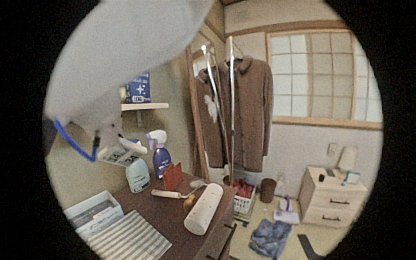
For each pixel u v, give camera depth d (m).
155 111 0.567
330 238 0.626
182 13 0.071
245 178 1.342
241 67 0.708
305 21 0.807
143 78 0.420
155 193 0.388
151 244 0.218
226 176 0.763
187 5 0.072
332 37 0.752
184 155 0.791
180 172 0.502
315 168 0.986
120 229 0.241
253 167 0.795
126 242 0.209
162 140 0.506
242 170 1.445
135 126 0.479
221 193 0.374
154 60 0.076
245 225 0.897
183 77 0.720
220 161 0.693
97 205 0.290
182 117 0.749
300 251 0.608
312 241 0.656
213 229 0.276
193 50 0.502
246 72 0.722
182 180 0.509
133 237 0.227
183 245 0.228
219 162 0.681
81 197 0.284
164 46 0.074
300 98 1.028
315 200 0.761
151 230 0.254
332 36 0.750
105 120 0.129
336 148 0.909
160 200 0.380
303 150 1.074
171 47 0.082
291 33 0.914
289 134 1.120
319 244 0.613
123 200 0.356
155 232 0.249
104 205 0.297
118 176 0.414
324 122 0.938
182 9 0.069
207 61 0.612
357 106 0.789
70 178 0.261
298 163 1.117
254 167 0.790
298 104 1.048
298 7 0.802
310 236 0.702
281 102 1.124
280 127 1.152
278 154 1.207
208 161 0.577
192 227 0.257
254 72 0.687
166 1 0.056
